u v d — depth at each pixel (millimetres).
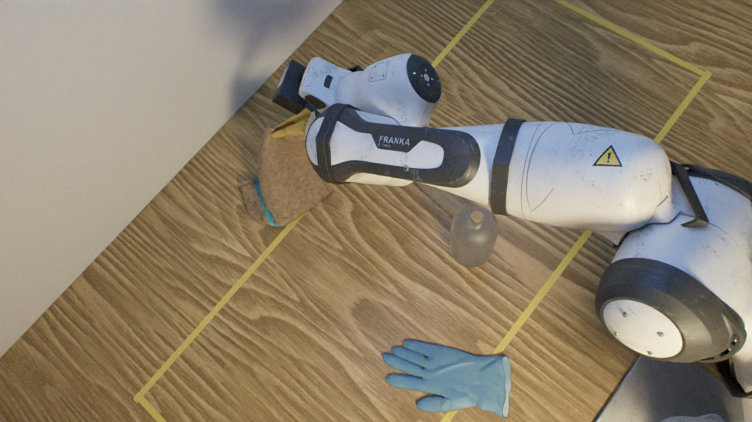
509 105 1145
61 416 1046
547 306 996
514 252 1038
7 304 1029
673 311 430
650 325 442
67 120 888
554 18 1203
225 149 1200
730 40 1129
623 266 468
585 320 980
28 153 867
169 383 1040
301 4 1183
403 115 703
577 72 1151
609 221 487
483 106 1152
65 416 1045
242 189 1141
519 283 1017
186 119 1113
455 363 971
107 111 941
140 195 1142
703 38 1139
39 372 1082
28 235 968
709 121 1076
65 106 869
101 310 1109
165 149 1118
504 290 1016
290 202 1089
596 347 962
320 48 1259
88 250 1117
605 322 488
